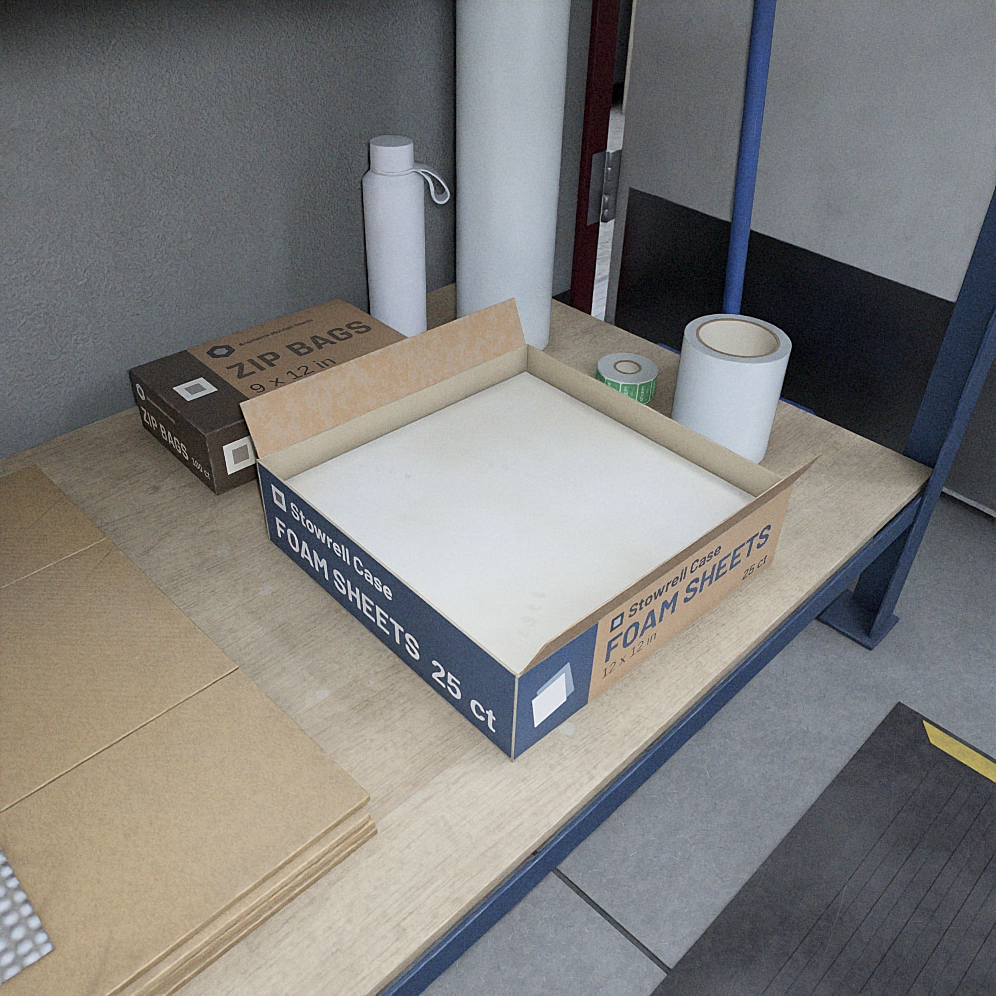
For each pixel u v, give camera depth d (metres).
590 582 0.701
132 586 0.722
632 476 0.812
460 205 1.016
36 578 0.726
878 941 0.754
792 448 0.964
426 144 1.179
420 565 0.711
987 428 1.171
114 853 0.540
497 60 0.896
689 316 1.463
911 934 0.758
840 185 1.187
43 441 0.985
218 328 1.081
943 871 0.804
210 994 0.509
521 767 0.638
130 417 0.980
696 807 0.867
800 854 0.823
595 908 0.787
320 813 0.566
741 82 1.231
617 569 0.713
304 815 0.565
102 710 0.624
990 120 1.022
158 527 0.835
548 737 0.659
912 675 1.006
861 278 1.218
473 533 0.744
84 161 0.882
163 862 0.536
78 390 0.988
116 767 0.588
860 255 1.207
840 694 0.982
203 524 0.840
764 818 0.859
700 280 1.418
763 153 1.251
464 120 0.953
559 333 1.157
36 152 0.847
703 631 0.747
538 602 0.682
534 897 0.792
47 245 0.894
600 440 0.856
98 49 0.844
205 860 0.538
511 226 0.998
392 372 0.844
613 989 0.730
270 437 0.774
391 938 0.539
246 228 1.047
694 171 1.346
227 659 0.664
